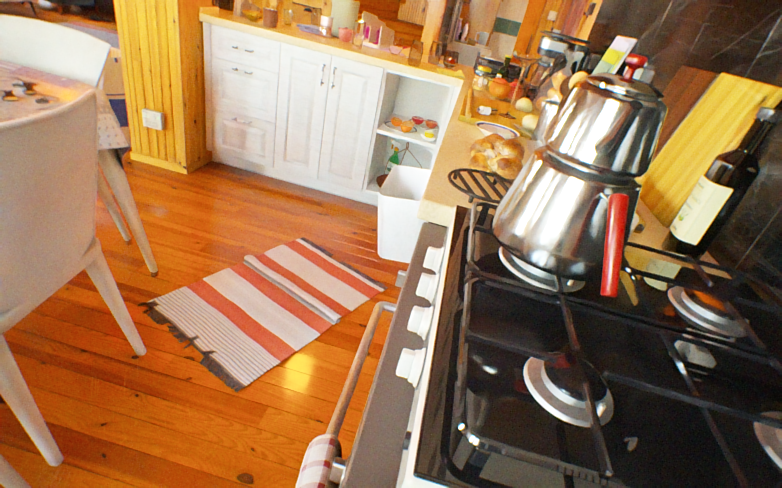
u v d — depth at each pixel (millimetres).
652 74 1420
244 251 2087
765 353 482
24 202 870
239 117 2624
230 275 1905
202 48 2477
